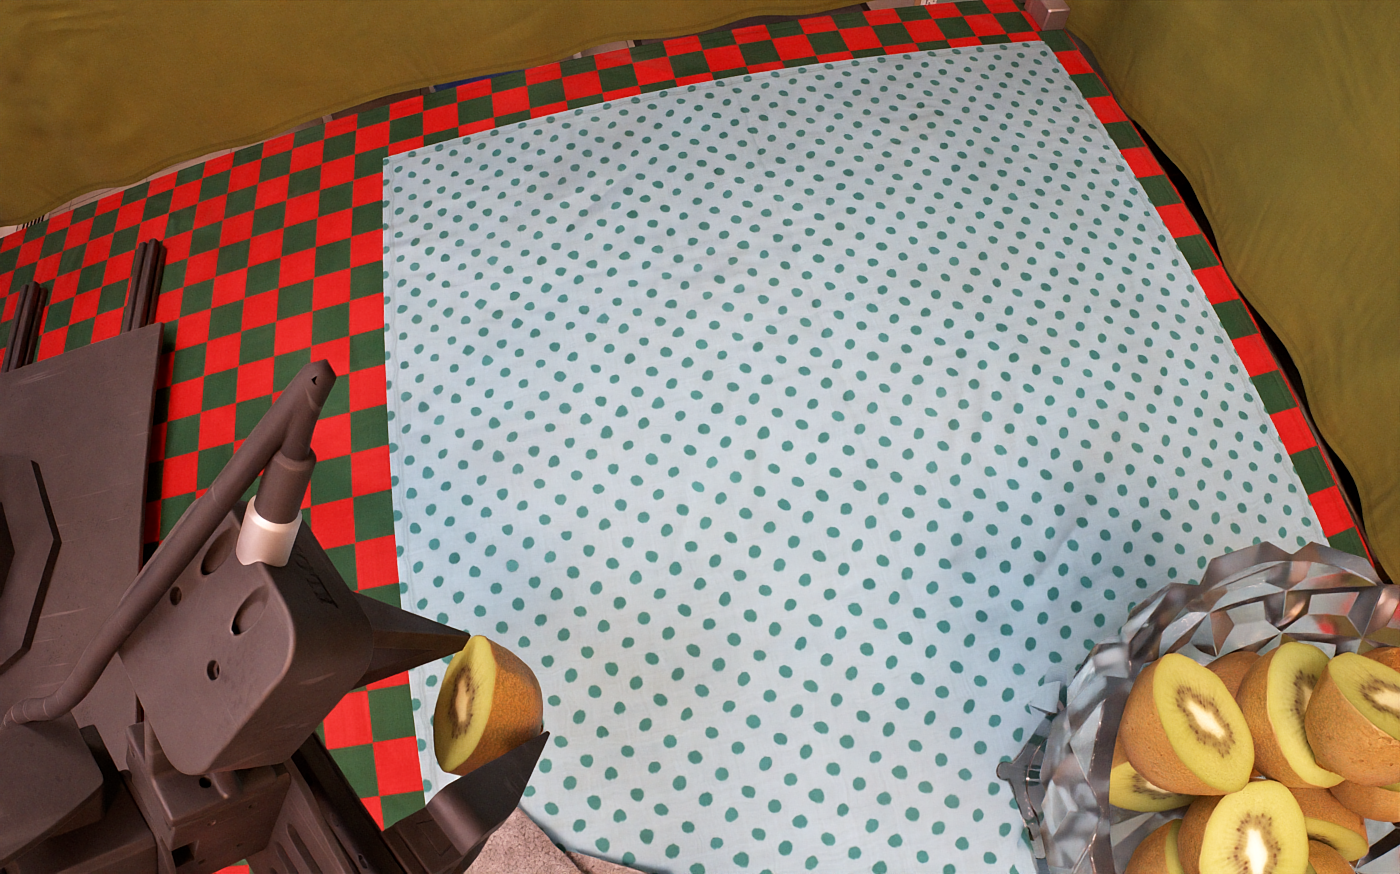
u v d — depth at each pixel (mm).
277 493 128
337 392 545
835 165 612
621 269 576
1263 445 494
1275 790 235
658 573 479
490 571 484
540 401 533
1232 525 471
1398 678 224
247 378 555
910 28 687
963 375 527
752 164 615
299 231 614
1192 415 506
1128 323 540
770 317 553
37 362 544
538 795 425
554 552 488
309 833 174
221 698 128
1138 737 241
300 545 151
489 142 641
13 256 635
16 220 647
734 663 454
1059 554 471
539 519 497
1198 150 575
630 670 455
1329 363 482
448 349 554
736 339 547
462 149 640
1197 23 516
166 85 583
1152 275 558
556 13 638
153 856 155
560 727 442
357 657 144
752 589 473
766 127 633
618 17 665
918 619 460
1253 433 498
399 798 426
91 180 649
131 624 131
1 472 491
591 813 420
